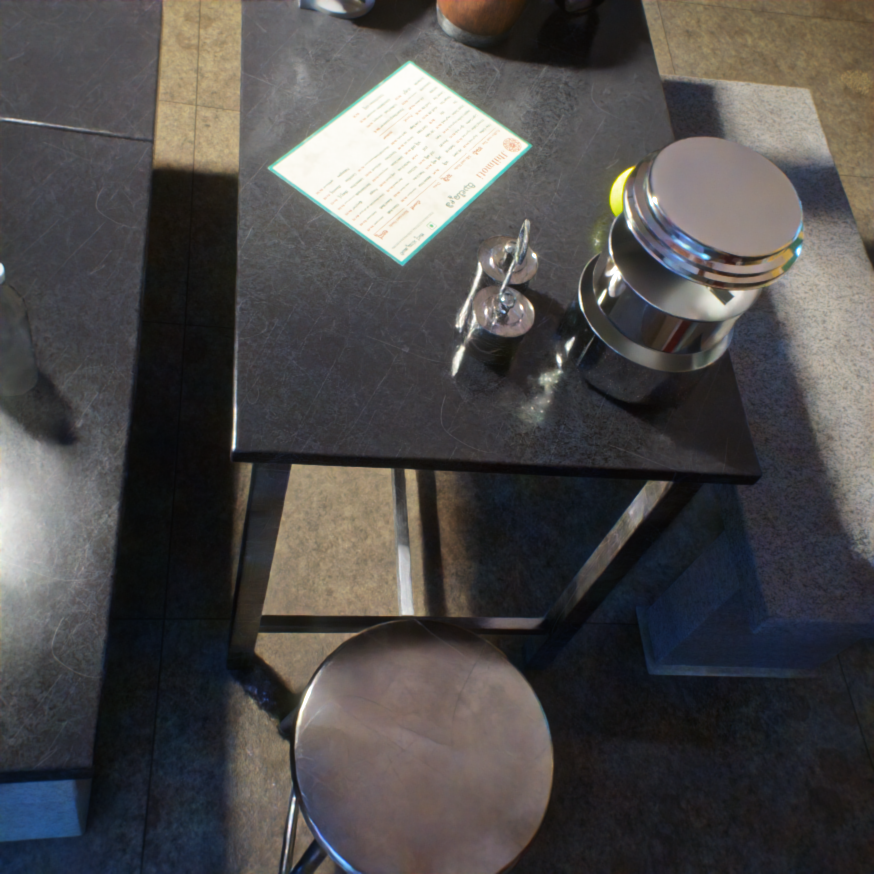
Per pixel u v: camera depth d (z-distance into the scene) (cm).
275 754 167.4
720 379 128.5
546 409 120.7
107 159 164.9
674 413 124.3
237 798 163.0
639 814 174.7
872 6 313.1
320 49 144.7
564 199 139.5
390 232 129.9
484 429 117.4
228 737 167.3
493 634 170.0
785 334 175.6
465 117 143.7
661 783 178.2
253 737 168.0
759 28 297.7
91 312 149.5
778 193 108.6
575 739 178.9
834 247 189.1
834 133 280.2
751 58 290.1
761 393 167.7
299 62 142.4
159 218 219.1
